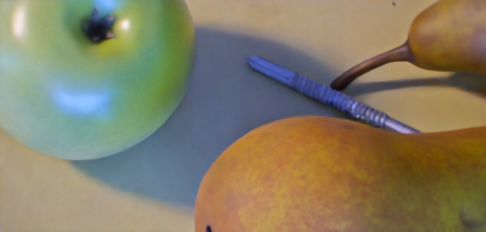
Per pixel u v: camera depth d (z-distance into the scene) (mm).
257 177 416
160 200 492
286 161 416
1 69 452
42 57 445
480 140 458
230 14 531
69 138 459
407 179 423
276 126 433
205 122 508
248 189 416
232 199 418
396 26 527
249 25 528
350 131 429
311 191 409
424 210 423
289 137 423
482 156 452
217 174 431
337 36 525
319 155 416
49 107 450
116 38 455
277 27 527
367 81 515
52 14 447
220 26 528
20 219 490
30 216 490
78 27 452
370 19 528
